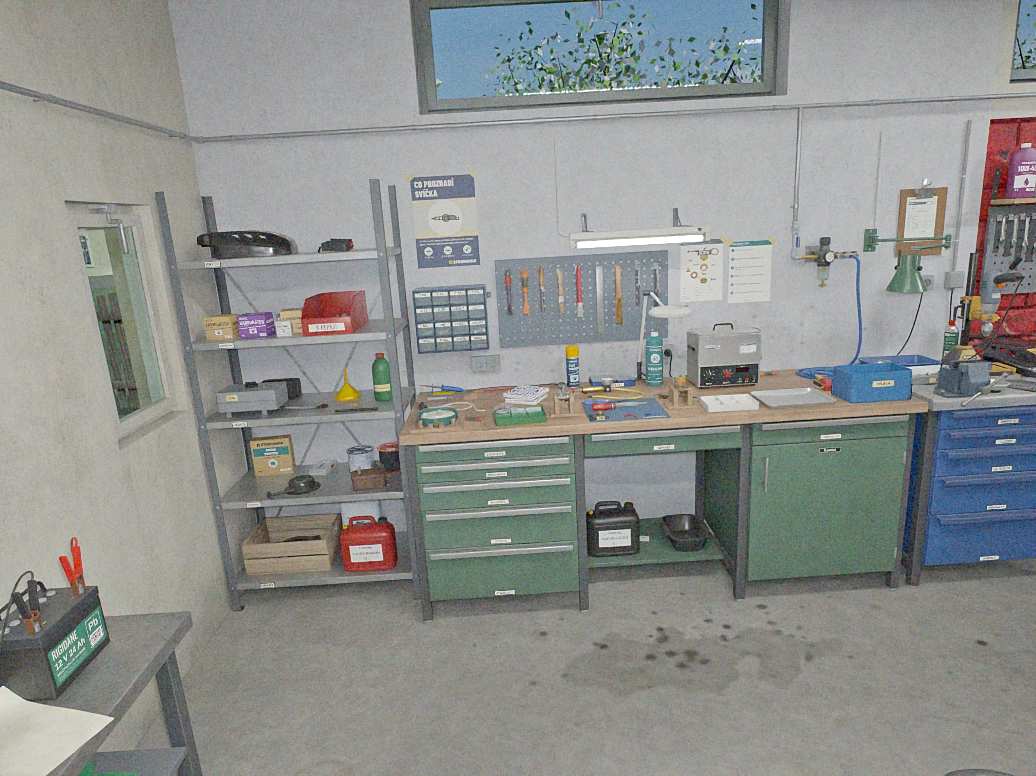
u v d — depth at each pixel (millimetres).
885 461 2707
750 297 3203
